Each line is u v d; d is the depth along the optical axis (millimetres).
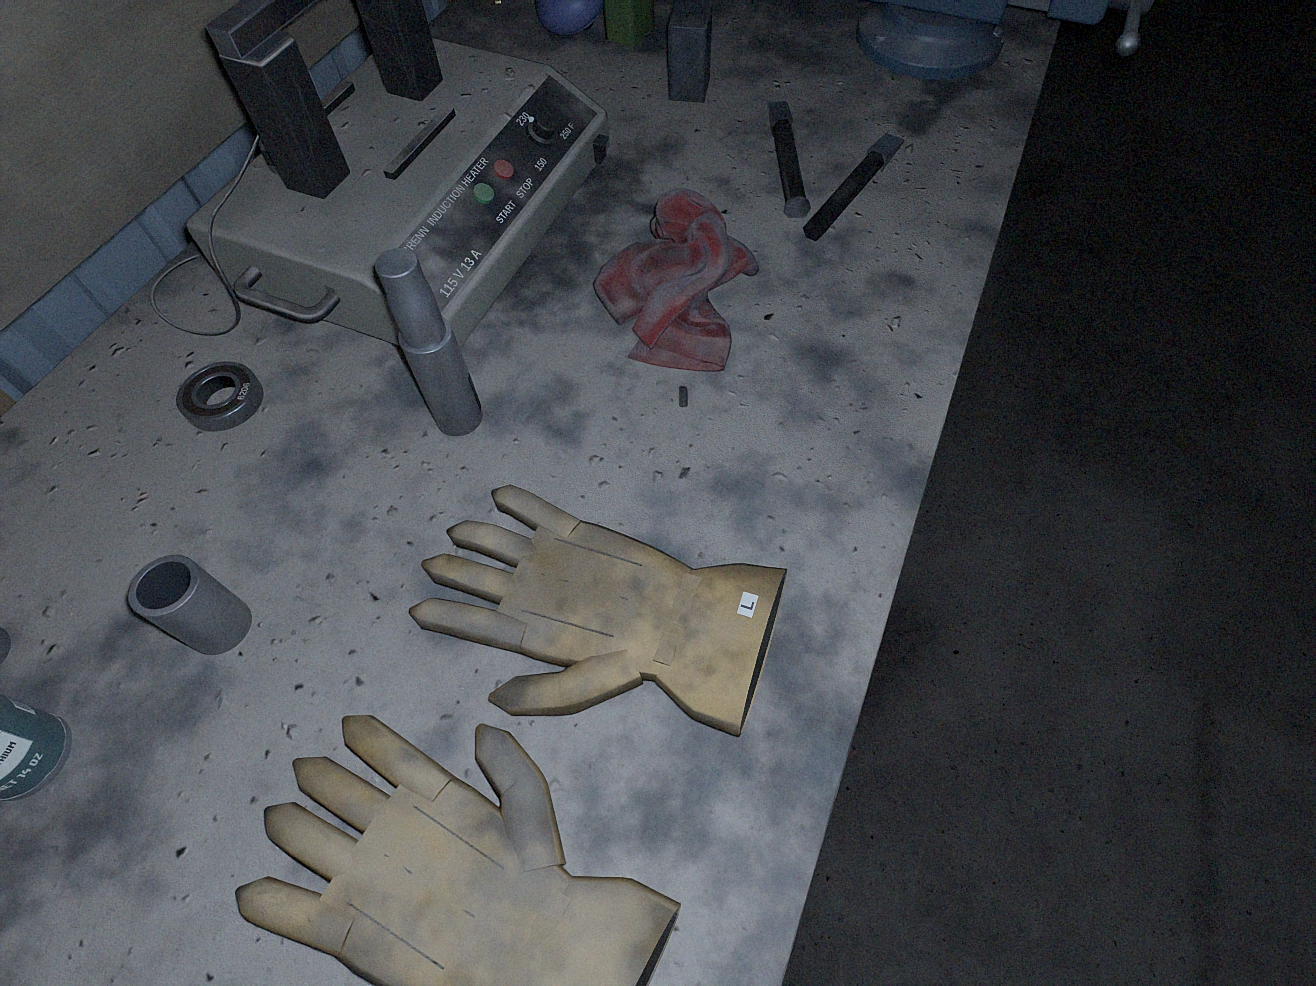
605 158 801
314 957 429
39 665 520
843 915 1220
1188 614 1477
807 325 674
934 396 630
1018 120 825
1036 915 1216
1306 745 1347
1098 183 2151
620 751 485
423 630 529
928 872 1250
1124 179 2159
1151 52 2491
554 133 707
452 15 955
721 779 475
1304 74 2413
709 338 657
